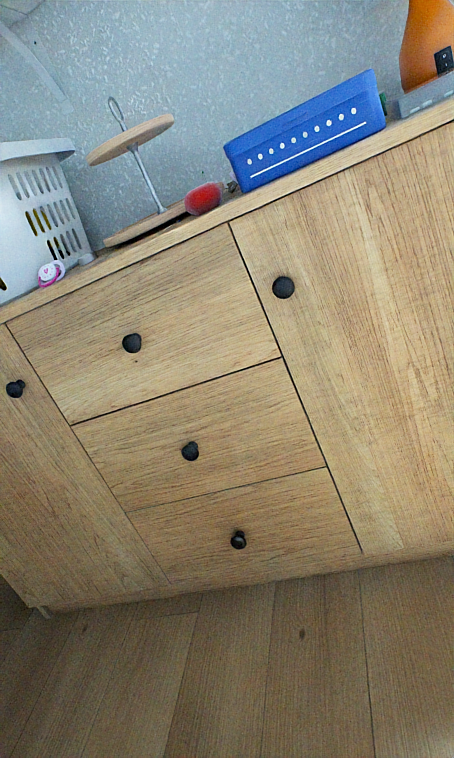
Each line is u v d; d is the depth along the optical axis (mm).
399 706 790
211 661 1009
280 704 873
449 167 635
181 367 857
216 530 1031
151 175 1124
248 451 916
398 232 684
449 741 724
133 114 1070
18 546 1189
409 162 641
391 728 768
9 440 1023
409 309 733
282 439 888
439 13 780
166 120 839
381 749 751
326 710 831
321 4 919
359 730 785
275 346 804
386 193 664
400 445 847
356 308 748
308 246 717
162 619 1167
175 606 1185
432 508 898
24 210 888
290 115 659
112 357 875
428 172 643
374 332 760
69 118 1099
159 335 835
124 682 1057
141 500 1031
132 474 1001
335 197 679
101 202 1177
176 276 779
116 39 1009
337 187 672
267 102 1010
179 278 779
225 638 1043
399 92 960
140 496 1026
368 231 691
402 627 898
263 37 959
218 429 905
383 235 690
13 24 1028
